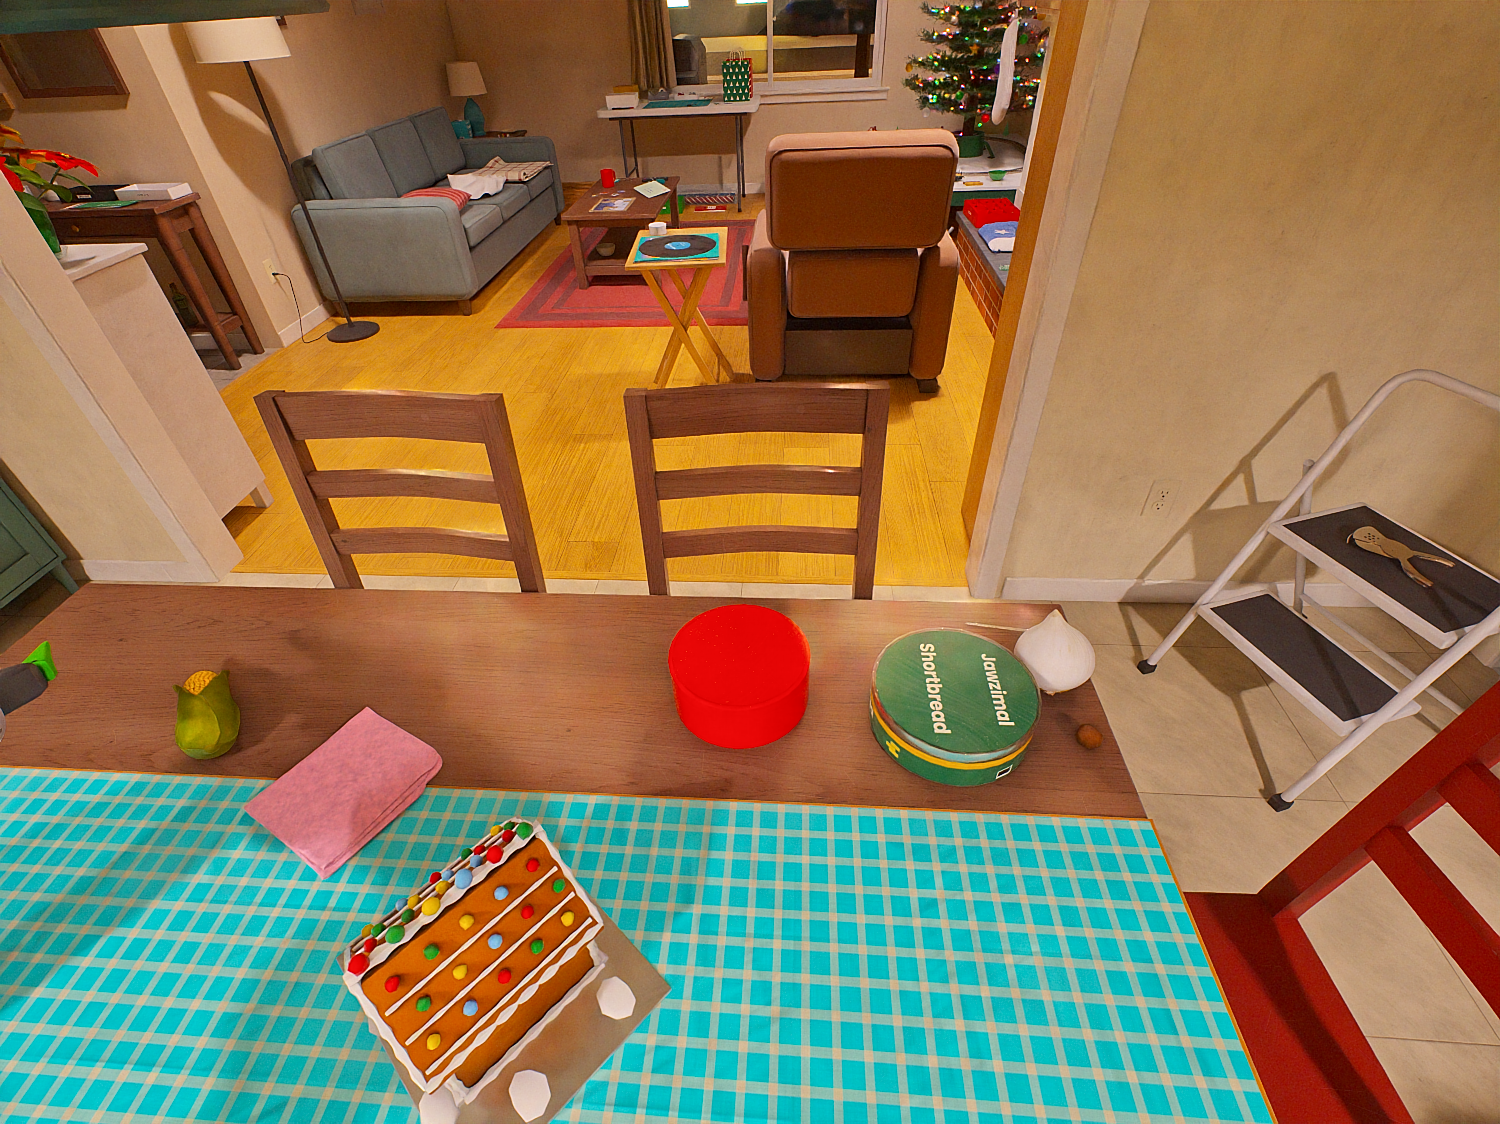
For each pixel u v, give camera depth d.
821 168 2.455
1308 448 1.702
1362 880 1.404
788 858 0.715
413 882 0.712
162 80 3.083
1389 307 1.484
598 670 0.925
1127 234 1.434
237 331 3.795
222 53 2.995
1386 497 1.770
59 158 1.859
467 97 5.881
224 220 3.426
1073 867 0.696
